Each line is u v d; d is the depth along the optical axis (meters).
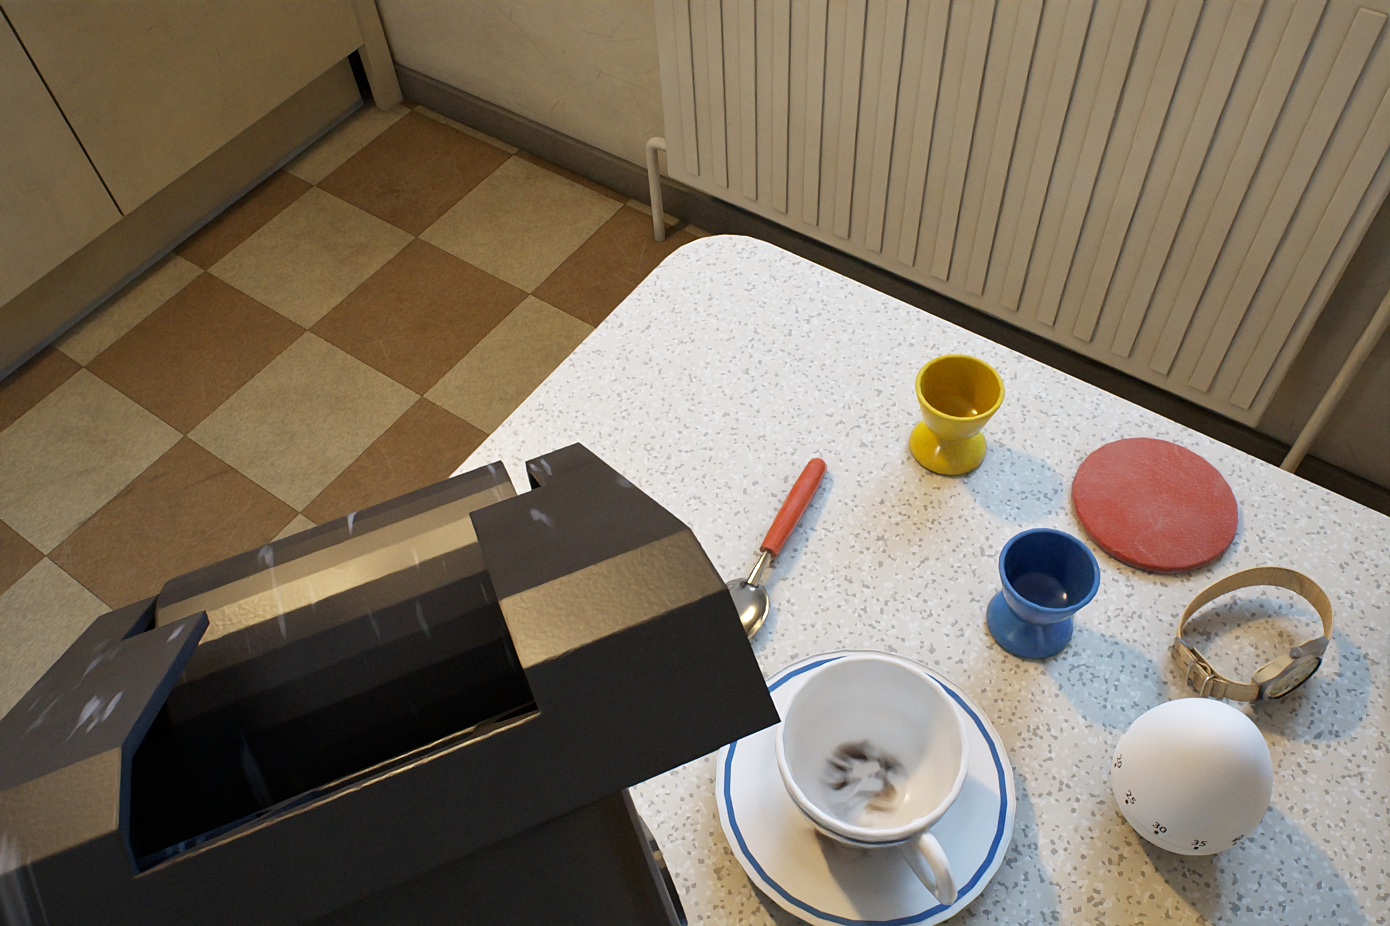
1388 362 1.310
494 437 0.694
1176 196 1.211
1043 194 1.313
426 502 0.187
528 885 0.114
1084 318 1.408
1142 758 0.495
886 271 1.709
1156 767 0.487
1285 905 0.511
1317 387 1.394
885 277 1.700
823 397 0.698
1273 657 0.582
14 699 1.440
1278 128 1.095
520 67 1.887
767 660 0.597
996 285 1.462
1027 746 0.562
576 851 0.115
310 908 0.107
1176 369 1.382
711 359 0.721
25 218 1.616
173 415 1.707
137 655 0.150
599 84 1.798
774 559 0.632
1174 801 0.483
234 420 1.694
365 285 1.848
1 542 1.585
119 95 1.650
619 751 0.113
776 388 0.705
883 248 1.538
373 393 1.710
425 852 0.109
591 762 0.113
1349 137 1.060
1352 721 0.560
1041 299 1.429
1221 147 1.144
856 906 0.505
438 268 1.862
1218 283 1.260
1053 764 0.556
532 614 0.119
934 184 1.405
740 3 1.381
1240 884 0.518
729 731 0.115
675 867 0.536
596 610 0.118
